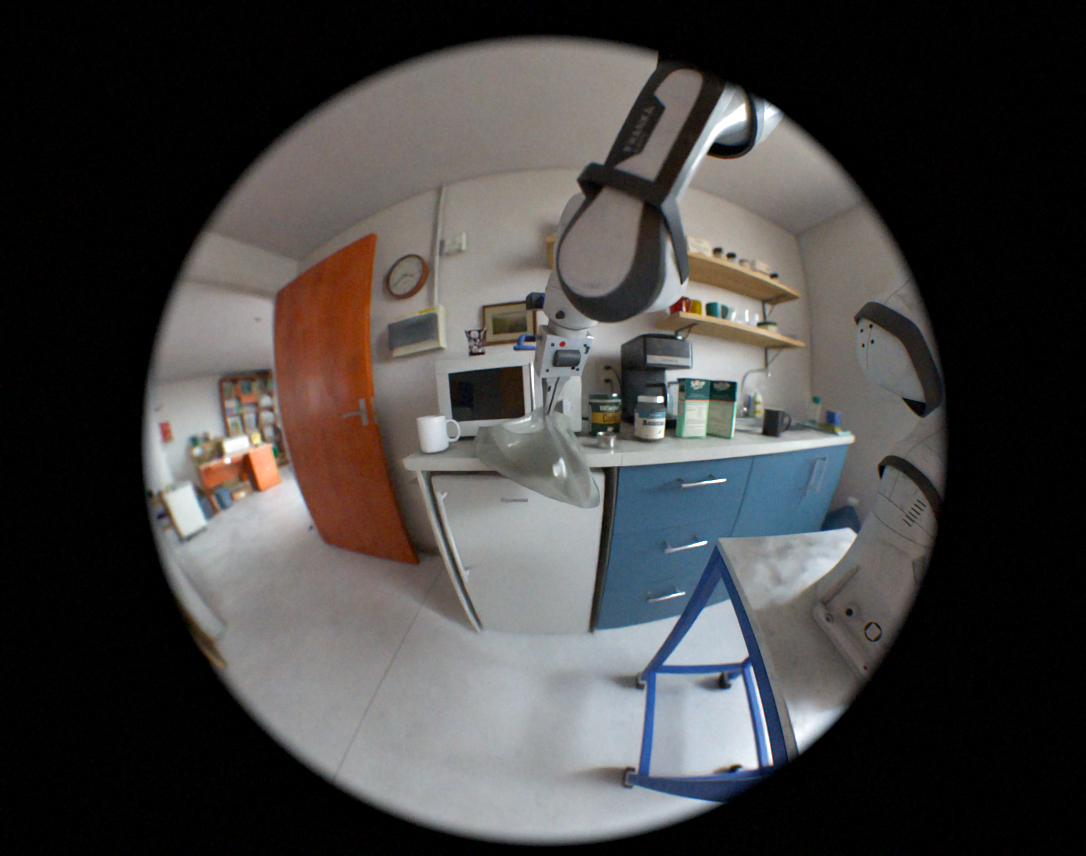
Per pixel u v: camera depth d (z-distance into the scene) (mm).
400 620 731
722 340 866
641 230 94
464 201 710
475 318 897
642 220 90
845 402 595
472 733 313
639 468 491
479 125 337
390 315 886
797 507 521
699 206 647
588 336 316
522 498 539
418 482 571
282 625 415
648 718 269
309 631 474
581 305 158
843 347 540
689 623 327
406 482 1130
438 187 667
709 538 548
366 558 1105
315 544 1097
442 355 944
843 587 78
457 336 920
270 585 583
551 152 532
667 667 408
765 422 520
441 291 859
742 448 447
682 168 56
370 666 458
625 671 535
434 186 651
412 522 1207
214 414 1327
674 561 571
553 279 236
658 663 393
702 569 586
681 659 520
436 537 591
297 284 648
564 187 684
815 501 515
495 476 531
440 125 291
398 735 236
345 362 809
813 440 428
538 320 895
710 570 292
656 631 681
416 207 704
